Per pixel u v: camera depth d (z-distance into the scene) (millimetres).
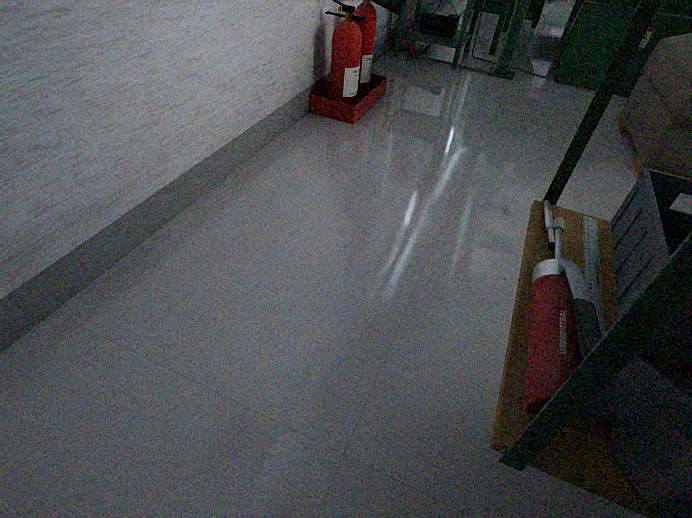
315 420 879
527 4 2320
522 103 2280
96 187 1029
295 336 1032
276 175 1560
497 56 2880
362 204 1466
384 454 838
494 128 2015
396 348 1029
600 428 468
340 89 1902
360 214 1422
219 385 920
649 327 282
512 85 2477
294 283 1163
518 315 583
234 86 1401
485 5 3831
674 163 1688
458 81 2455
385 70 2496
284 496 768
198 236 1275
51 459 784
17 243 892
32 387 884
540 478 828
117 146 1046
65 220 980
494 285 1219
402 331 1069
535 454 424
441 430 884
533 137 1975
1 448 791
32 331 984
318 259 1242
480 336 1077
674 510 389
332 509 759
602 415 474
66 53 856
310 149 1724
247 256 1228
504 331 1096
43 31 802
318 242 1299
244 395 908
